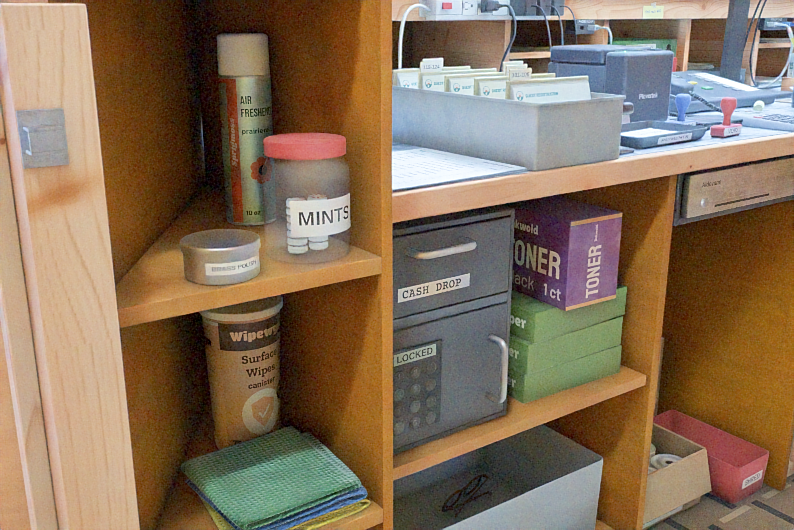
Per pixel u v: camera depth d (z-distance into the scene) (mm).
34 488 682
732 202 1431
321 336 1011
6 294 634
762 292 1745
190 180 1131
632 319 1422
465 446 1189
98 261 630
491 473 1707
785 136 1436
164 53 992
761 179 1466
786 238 1682
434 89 1309
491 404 1235
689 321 1908
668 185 1317
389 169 850
